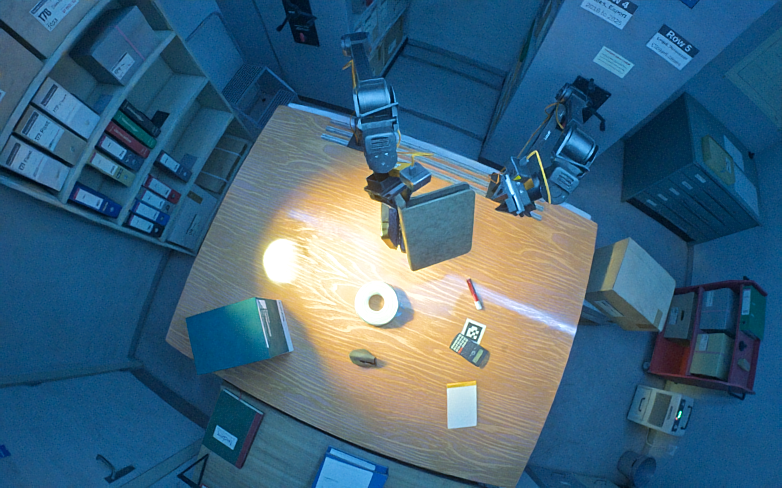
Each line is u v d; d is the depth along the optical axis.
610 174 2.216
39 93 0.550
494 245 1.186
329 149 1.267
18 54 0.402
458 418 1.041
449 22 2.064
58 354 1.137
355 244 1.183
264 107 2.308
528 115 1.497
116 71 0.826
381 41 1.971
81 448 0.794
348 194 1.224
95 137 0.866
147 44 0.901
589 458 1.749
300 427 1.134
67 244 1.103
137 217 1.313
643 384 1.856
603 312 1.382
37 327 0.968
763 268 1.186
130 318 1.783
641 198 1.967
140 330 1.913
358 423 1.047
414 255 0.765
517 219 1.209
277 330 1.004
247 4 1.332
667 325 1.786
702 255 1.889
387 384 1.079
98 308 1.445
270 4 1.309
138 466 0.961
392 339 1.113
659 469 1.466
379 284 1.096
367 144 0.465
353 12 1.432
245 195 1.224
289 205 1.214
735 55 0.931
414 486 1.084
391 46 2.150
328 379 1.080
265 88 2.257
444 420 1.051
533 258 1.177
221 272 1.157
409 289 1.150
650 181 1.790
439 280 1.157
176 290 1.993
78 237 1.171
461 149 2.222
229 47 1.704
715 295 1.373
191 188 1.704
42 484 0.496
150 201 1.370
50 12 0.427
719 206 1.448
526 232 1.198
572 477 1.629
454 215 0.691
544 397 1.064
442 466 1.012
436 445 1.030
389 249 1.180
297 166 1.250
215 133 1.690
